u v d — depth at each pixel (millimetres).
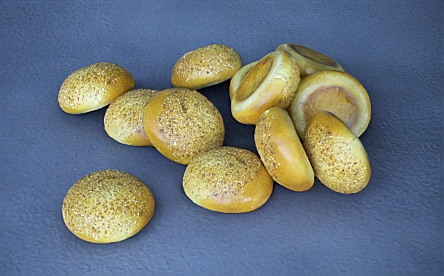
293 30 1022
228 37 1002
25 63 934
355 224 721
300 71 859
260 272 668
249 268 672
